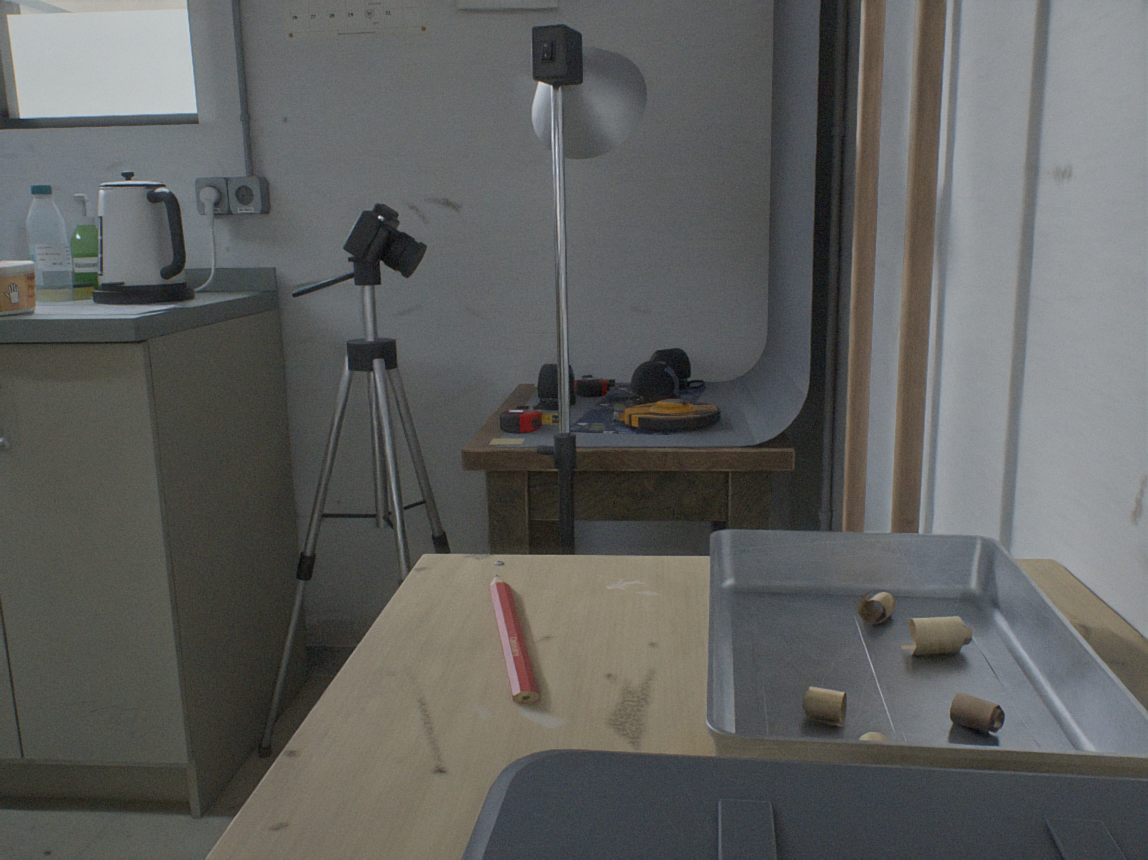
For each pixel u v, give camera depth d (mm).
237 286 2138
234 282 2137
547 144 1404
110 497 1649
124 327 1565
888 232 1216
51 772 1847
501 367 2161
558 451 1371
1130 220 586
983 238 855
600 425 1645
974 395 881
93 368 1605
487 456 1509
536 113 1398
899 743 376
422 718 484
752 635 564
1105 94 619
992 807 223
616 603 625
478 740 463
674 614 606
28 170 2155
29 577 1691
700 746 454
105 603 1690
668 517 1549
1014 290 780
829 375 1568
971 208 888
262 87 2079
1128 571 589
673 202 2060
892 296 1195
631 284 2102
